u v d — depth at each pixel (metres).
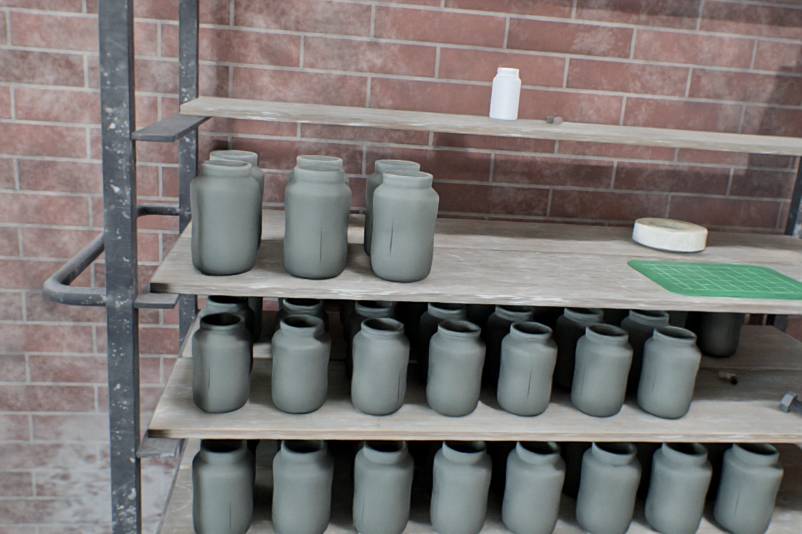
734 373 1.261
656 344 1.056
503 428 1.002
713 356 1.326
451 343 0.996
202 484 0.991
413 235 0.934
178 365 1.119
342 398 1.053
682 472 1.081
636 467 1.079
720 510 1.143
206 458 0.993
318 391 0.990
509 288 0.970
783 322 1.547
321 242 0.920
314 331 0.971
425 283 0.963
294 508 1.013
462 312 1.091
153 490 1.547
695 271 1.125
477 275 1.019
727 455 1.137
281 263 1.002
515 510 1.073
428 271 0.967
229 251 0.909
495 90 1.291
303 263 0.926
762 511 1.111
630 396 1.136
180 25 1.251
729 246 1.339
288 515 1.017
